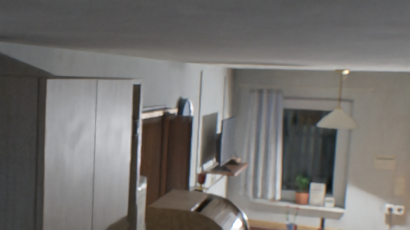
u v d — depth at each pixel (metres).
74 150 1.523
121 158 1.854
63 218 1.492
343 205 5.513
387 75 5.137
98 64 2.527
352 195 5.321
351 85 5.245
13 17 0.959
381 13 0.745
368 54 1.883
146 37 1.369
